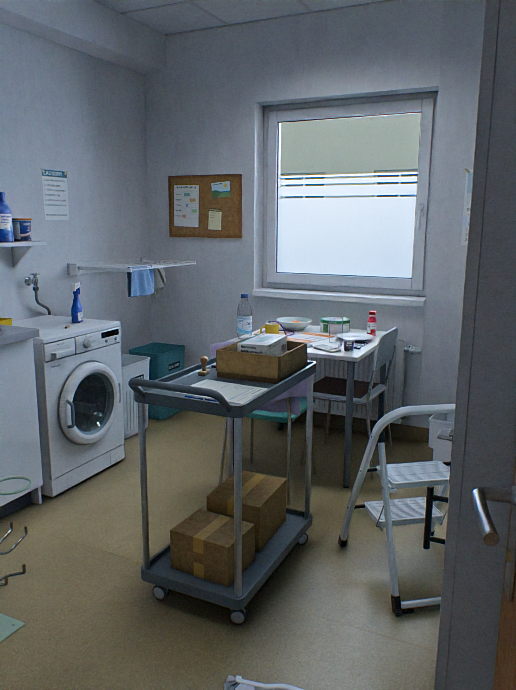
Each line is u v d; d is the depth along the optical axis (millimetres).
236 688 1850
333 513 3004
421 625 2173
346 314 4059
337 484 3335
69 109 3782
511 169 877
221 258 4401
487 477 972
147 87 4416
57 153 3727
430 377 3886
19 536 2773
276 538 2555
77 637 2103
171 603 2292
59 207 3779
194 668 1960
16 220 3349
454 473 995
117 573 2486
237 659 2001
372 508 2564
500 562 988
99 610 2249
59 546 2689
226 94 4154
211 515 2416
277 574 2483
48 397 3031
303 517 2735
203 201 4368
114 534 2794
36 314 3695
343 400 3414
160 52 4234
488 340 934
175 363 4436
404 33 3587
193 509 3039
